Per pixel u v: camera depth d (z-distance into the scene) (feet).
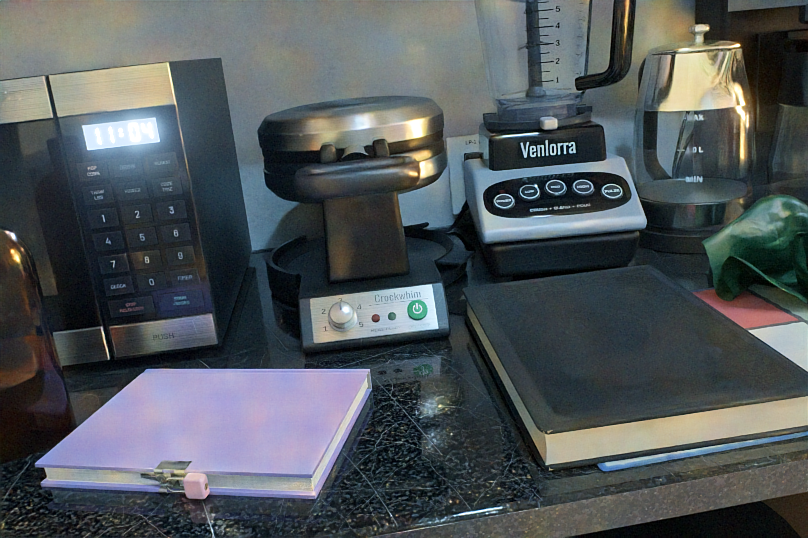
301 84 3.282
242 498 1.533
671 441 1.532
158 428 1.738
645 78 2.803
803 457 1.490
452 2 3.272
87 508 1.548
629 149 3.585
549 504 1.432
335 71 3.286
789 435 1.548
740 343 1.778
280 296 2.692
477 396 1.868
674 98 2.679
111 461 1.610
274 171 2.587
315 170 2.152
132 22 3.110
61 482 1.639
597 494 1.443
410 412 1.822
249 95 3.264
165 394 1.915
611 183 2.660
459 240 3.308
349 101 2.662
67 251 2.113
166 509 1.519
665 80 2.700
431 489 1.500
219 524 1.453
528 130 2.741
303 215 3.453
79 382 2.191
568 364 1.762
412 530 1.403
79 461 1.622
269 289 2.887
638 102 2.849
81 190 2.065
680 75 2.661
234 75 3.231
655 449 1.529
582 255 2.618
